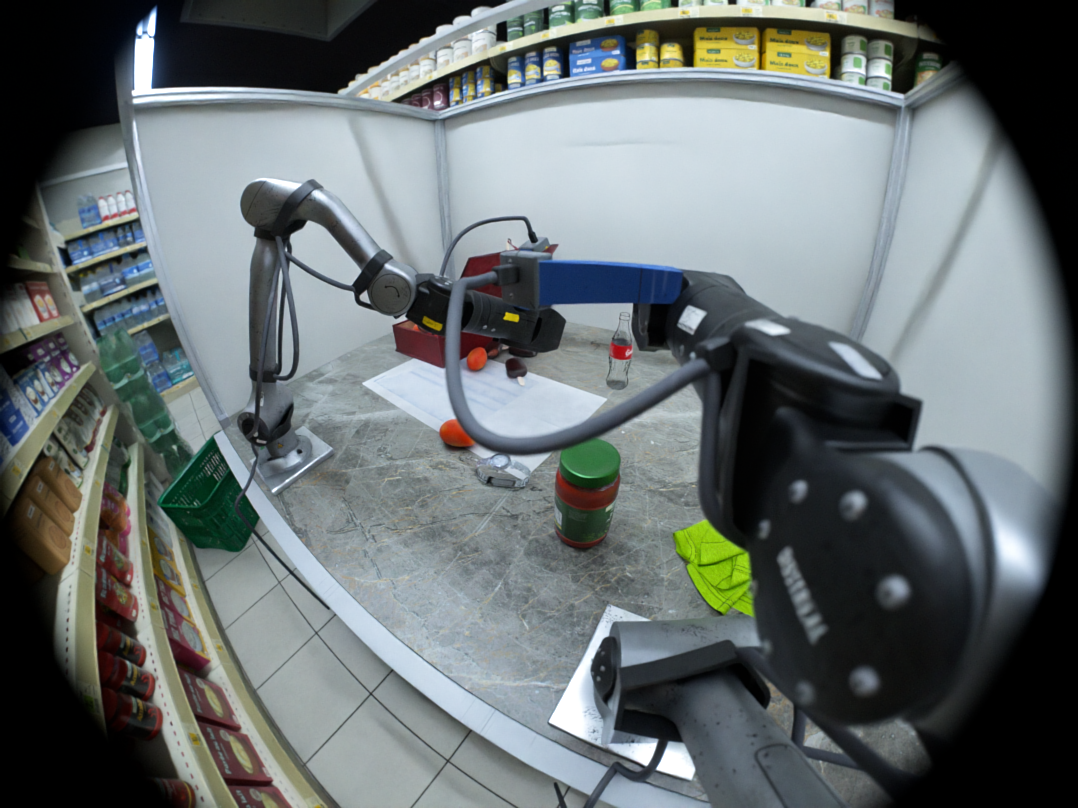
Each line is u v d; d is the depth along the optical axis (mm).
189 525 887
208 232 487
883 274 516
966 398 247
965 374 253
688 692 124
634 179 782
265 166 542
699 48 541
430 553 383
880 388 64
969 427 234
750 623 167
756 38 450
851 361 72
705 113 589
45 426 301
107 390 823
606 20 576
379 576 347
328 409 679
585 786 163
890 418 77
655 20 520
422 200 1034
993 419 191
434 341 807
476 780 484
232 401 655
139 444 956
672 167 712
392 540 396
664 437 577
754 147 575
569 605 324
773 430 88
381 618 300
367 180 817
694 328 158
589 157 805
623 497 461
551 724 206
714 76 505
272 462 468
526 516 438
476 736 586
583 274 189
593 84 659
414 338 860
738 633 161
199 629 589
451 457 545
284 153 568
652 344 224
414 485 487
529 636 293
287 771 362
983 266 208
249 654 661
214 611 748
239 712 437
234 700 459
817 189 542
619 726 126
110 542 430
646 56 621
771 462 84
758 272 735
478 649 279
